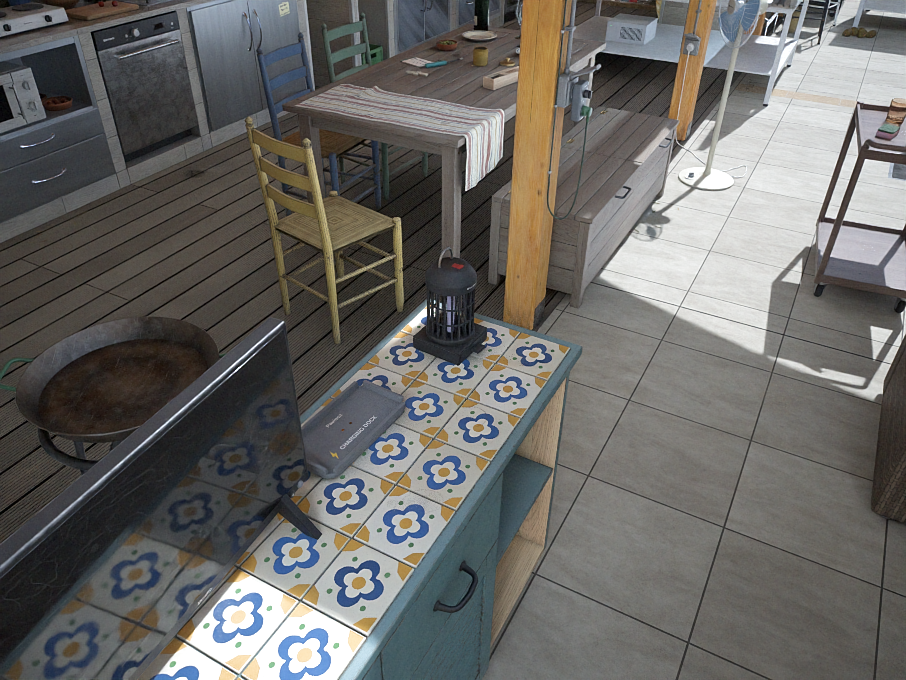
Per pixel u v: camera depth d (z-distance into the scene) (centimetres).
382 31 591.5
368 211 307.7
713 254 371.2
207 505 102.2
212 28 451.3
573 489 241.4
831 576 214.6
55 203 395.0
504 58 390.2
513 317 315.2
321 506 128.7
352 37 552.1
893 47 707.0
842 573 215.5
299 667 104.4
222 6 453.1
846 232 364.8
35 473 245.3
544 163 269.9
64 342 166.8
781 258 368.4
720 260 366.3
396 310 328.8
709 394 281.5
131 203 413.8
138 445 87.0
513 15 784.2
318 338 309.5
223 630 109.1
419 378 157.9
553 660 192.6
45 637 80.6
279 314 323.9
